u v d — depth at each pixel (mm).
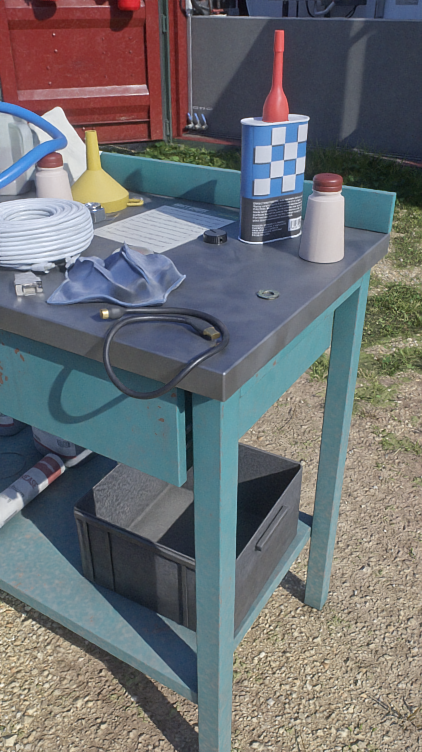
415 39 4091
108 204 1068
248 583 1064
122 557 1079
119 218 1049
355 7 4587
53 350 767
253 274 838
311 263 872
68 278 804
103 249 922
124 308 717
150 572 1057
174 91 4931
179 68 4850
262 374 753
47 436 1430
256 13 5170
